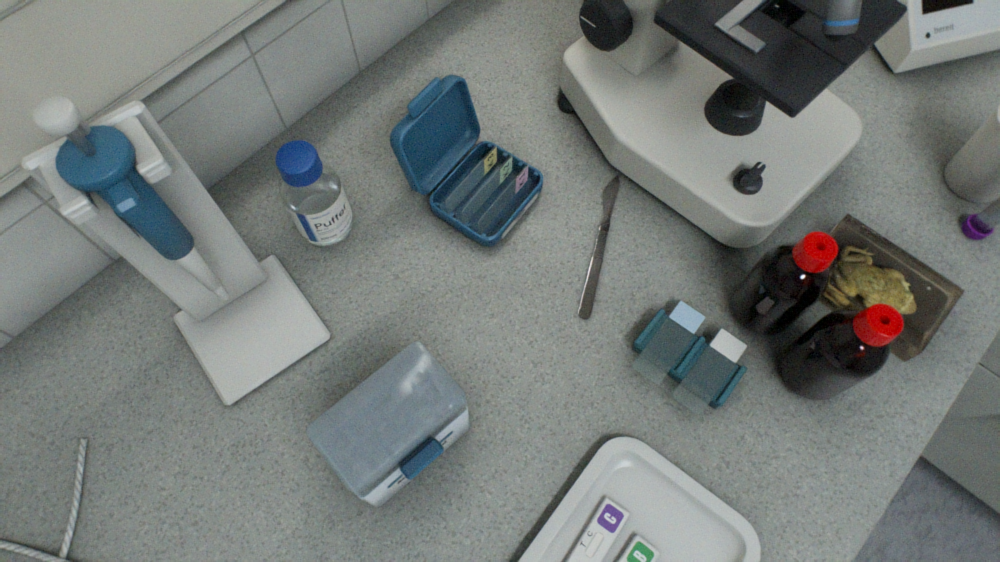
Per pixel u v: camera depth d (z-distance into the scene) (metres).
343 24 0.617
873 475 0.503
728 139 0.576
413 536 0.487
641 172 0.589
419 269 0.582
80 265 0.561
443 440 0.479
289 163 0.503
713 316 0.560
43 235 0.514
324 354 0.549
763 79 0.454
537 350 0.549
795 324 0.557
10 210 0.479
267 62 0.576
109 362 0.547
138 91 0.434
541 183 0.598
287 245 0.593
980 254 0.584
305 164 0.502
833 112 0.588
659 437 0.517
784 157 0.567
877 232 0.594
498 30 0.704
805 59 0.462
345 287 0.575
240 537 0.488
